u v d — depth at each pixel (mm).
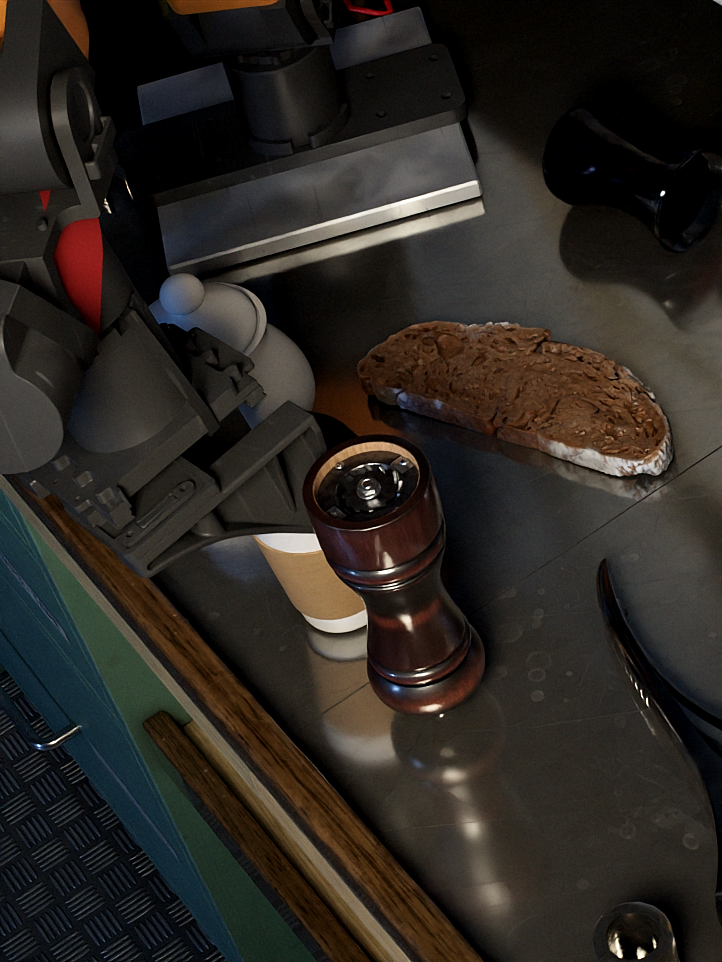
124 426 944
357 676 1074
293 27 1229
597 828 988
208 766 1557
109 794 2011
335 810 992
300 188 1315
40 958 2091
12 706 1931
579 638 1062
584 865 976
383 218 1292
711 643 1043
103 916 2108
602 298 1216
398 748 1040
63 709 1929
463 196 1291
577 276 1232
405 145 1321
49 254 862
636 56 1353
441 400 1168
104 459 953
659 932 907
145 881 2125
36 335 857
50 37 857
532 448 1152
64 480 963
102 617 1518
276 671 1087
